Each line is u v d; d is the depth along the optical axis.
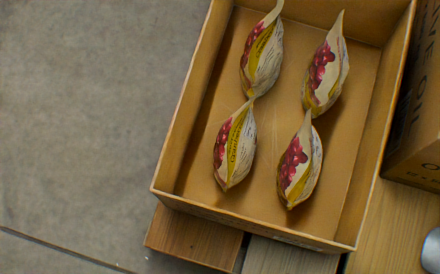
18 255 1.070
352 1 0.884
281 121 0.986
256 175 0.970
